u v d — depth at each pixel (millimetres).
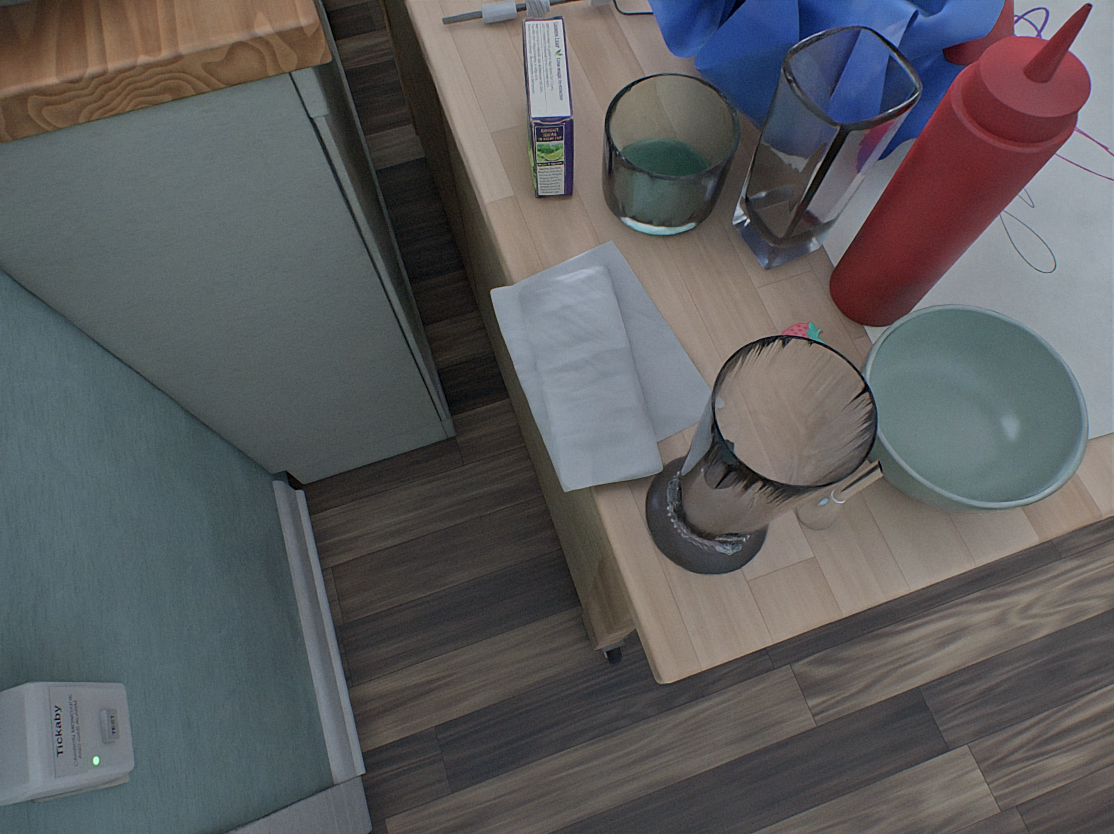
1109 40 548
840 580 397
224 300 783
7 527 547
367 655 1232
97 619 622
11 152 543
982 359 416
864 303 436
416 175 1611
